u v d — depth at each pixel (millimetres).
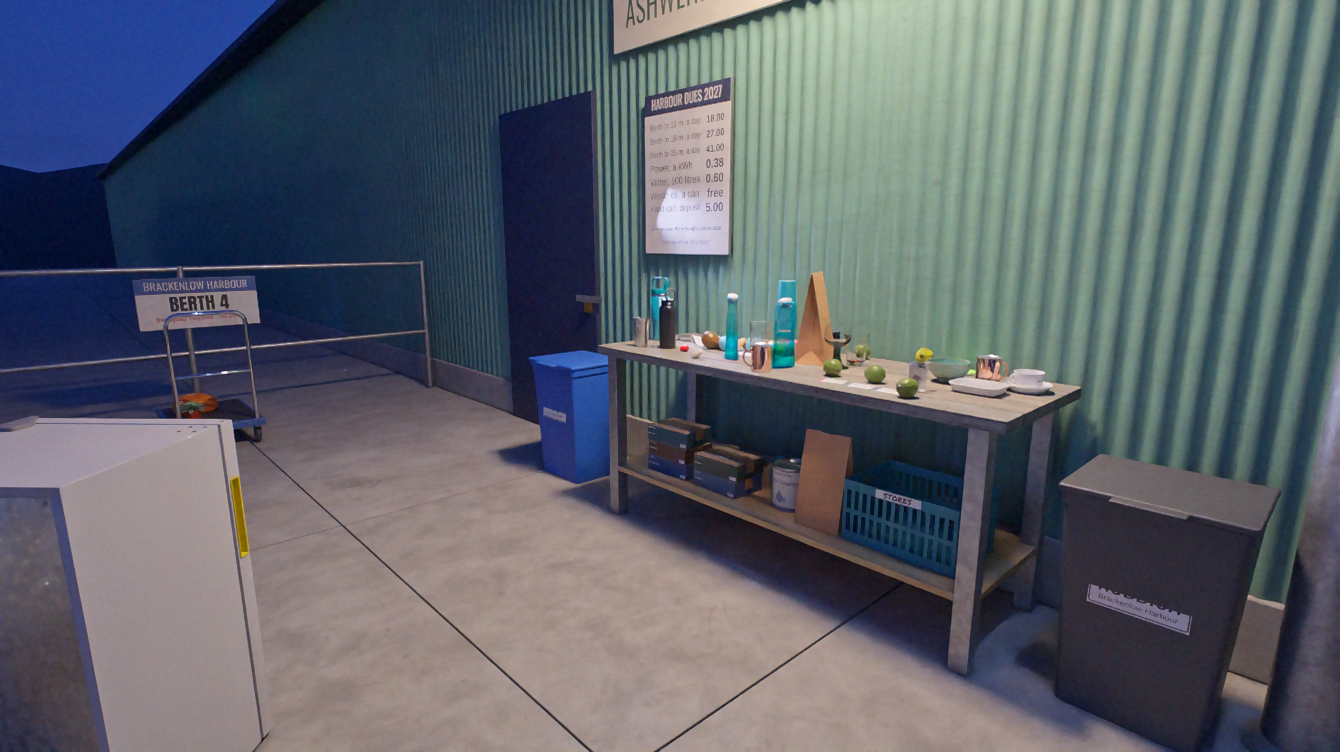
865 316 2775
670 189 3446
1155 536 1652
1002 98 2280
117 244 25816
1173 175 1970
